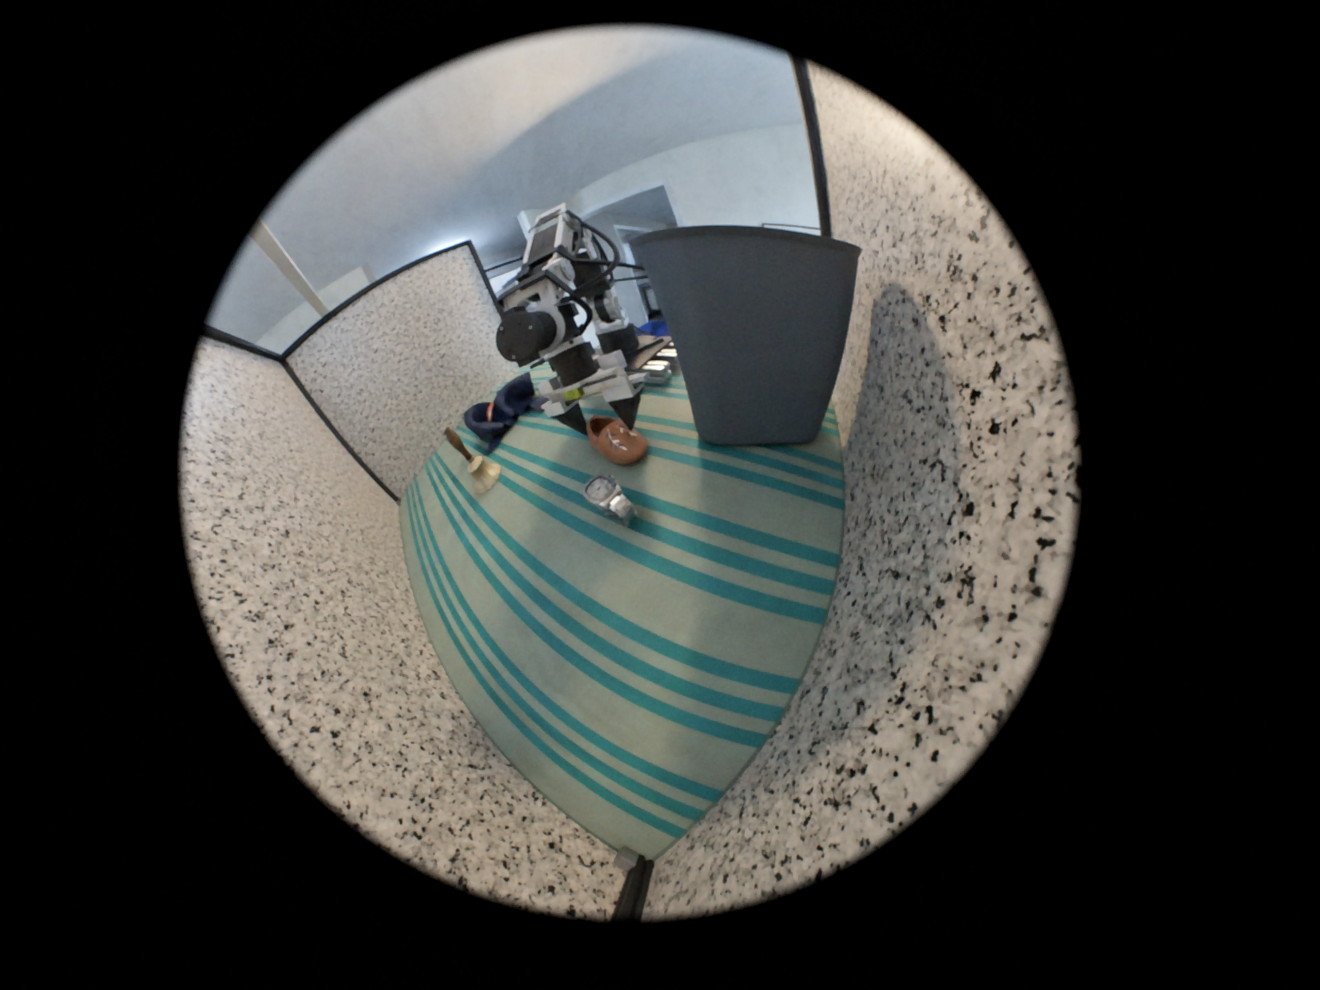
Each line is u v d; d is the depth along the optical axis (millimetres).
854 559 139
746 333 183
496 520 369
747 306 157
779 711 91
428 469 656
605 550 284
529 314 184
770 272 117
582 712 143
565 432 476
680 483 319
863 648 60
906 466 80
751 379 227
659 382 499
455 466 565
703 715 119
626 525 283
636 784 63
